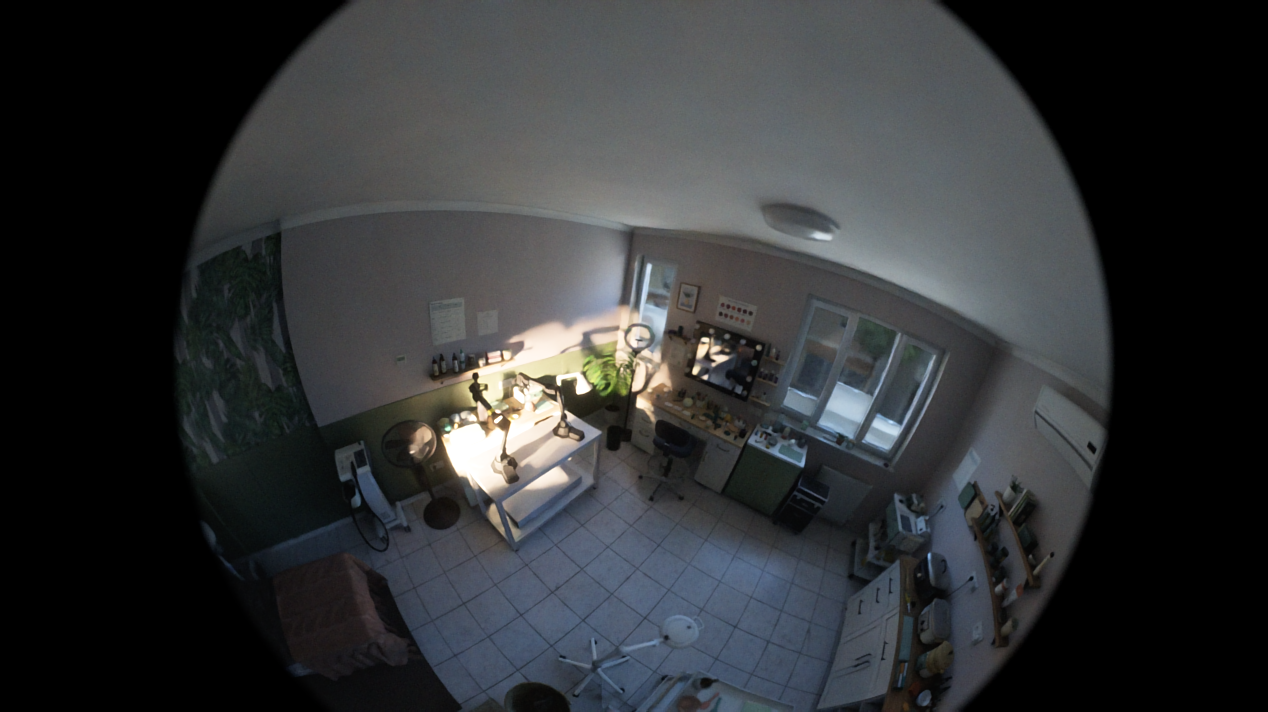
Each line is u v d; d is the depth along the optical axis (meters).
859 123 0.226
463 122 0.391
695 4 0.103
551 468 1.903
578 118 0.458
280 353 0.661
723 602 1.599
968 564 0.502
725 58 0.200
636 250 3.217
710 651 1.187
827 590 1.568
